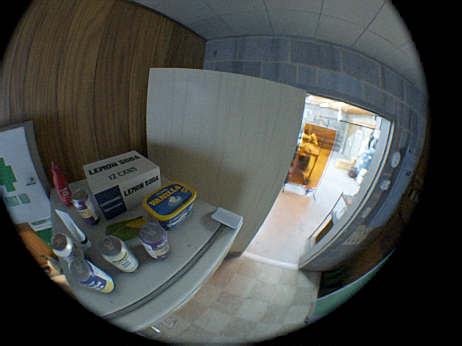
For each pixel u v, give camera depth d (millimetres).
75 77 316
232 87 635
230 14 574
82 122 396
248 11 511
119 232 199
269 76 797
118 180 317
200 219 366
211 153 715
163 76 616
